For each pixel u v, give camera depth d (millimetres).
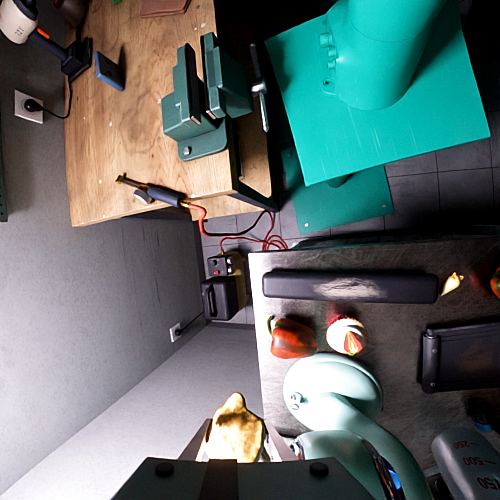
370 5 163
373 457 169
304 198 1182
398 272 320
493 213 843
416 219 996
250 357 1032
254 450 123
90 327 703
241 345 1162
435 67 272
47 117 568
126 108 505
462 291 285
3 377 432
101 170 568
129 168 525
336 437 208
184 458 90
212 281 1081
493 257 261
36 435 473
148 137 489
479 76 771
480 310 276
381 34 186
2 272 464
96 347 715
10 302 476
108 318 777
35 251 551
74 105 589
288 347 334
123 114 511
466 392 294
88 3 520
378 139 327
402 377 336
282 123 1175
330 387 348
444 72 268
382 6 157
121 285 849
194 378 899
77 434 580
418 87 288
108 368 750
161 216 1009
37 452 465
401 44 192
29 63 496
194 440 112
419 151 306
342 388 341
